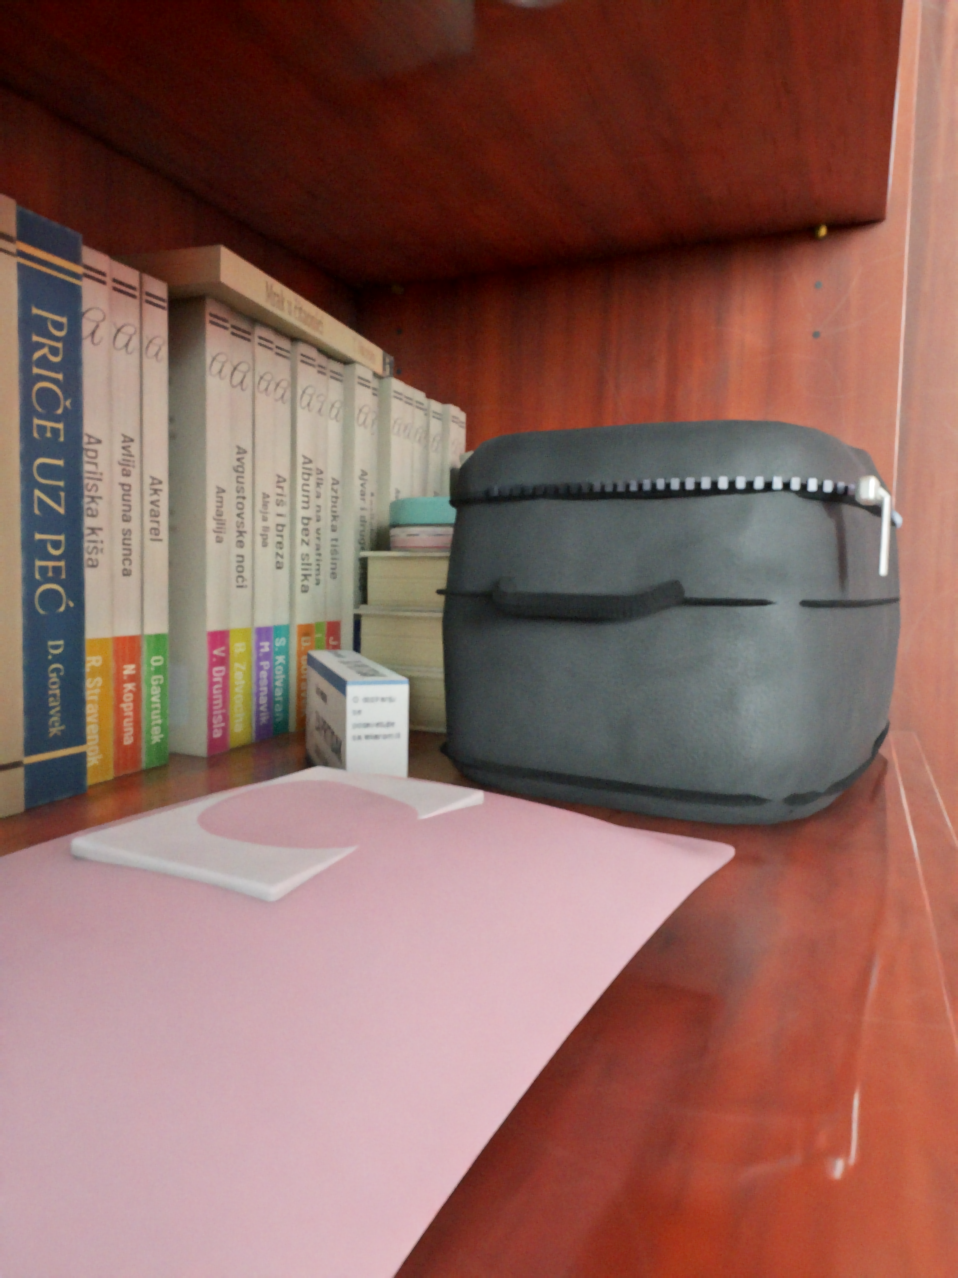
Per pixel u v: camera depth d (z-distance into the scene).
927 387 0.556
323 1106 0.083
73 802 0.288
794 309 0.568
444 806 0.152
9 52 0.385
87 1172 0.076
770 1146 0.119
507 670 0.301
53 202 0.439
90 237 0.461
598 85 0.401
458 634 0.318
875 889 0.221
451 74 0.395
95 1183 0.076
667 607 0.264
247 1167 0.076
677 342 0.600
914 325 0.557
